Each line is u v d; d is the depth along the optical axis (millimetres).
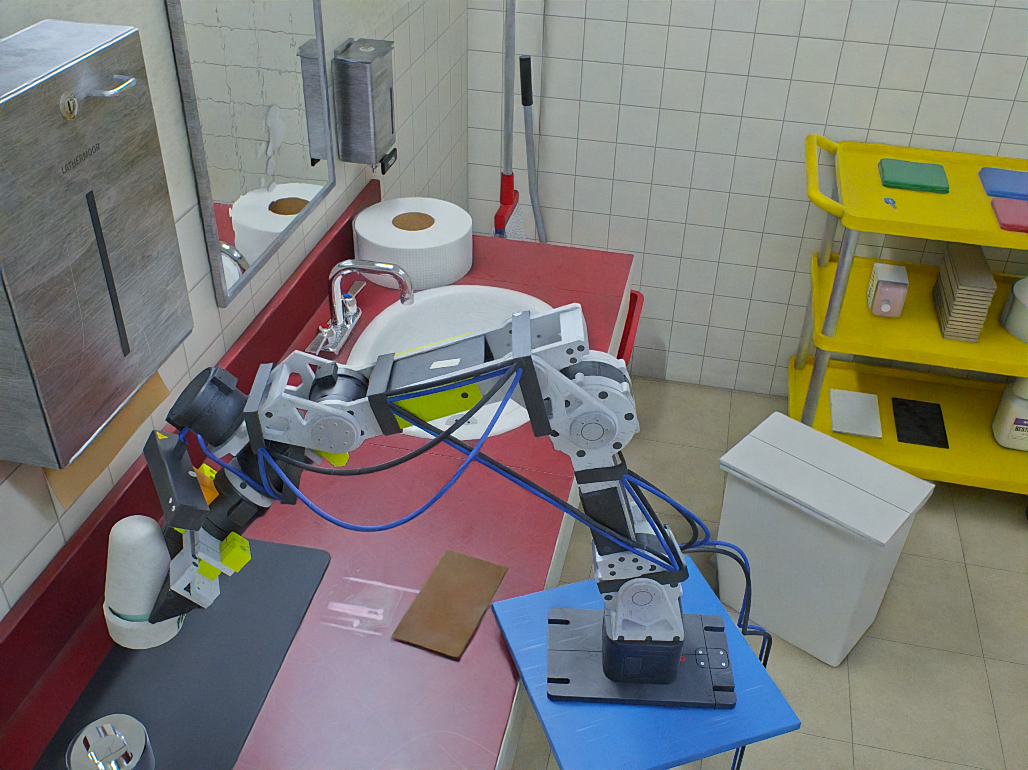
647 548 1007
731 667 1149
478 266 2003
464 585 1299
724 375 3117
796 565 2194
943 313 2498
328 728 1123
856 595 2115
